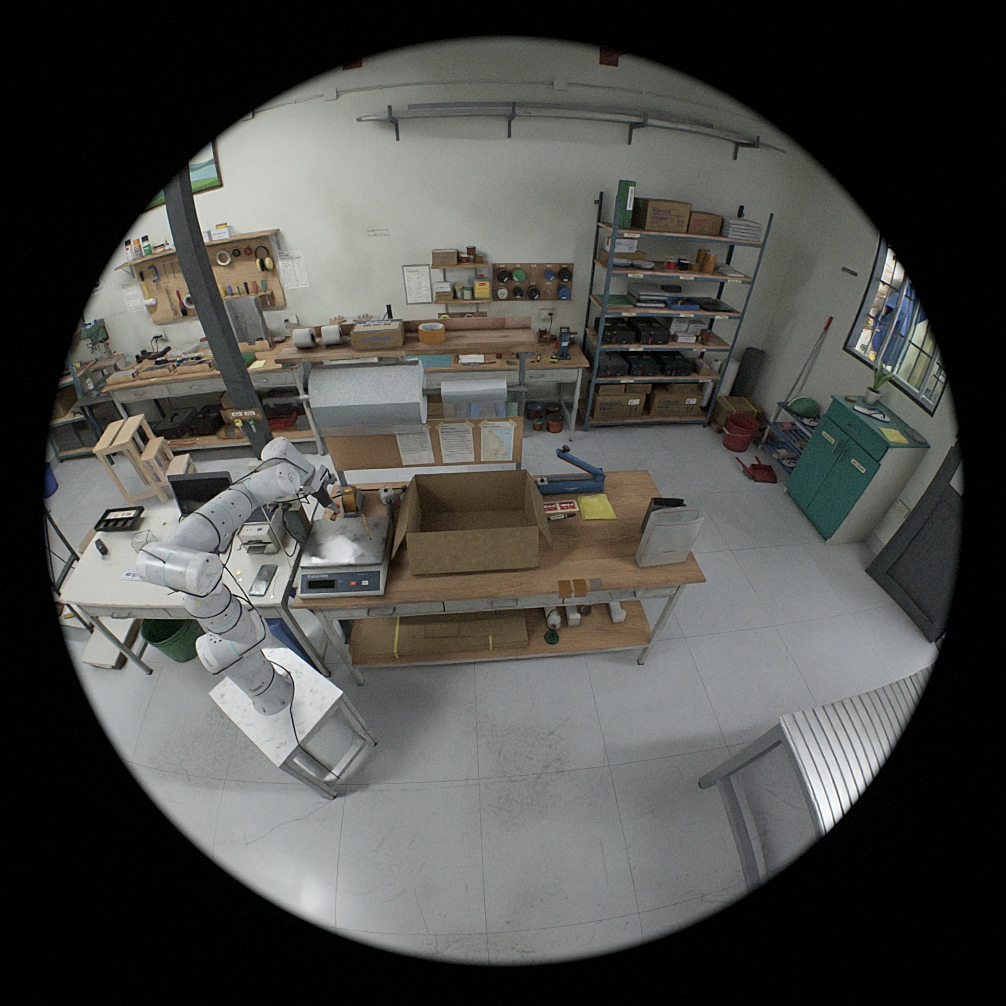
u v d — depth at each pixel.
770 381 3.720
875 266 2.353
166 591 1.518
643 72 2.267
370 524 1.620
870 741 1.045
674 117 2.405
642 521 1.774
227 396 3.297
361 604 1.457
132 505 2.898
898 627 2.183
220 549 1.674
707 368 3.498
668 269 2.953
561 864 1.449
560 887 1.385
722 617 2.306
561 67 2.260
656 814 1.576
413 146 2.562
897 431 2.190
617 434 3.756
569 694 1.987
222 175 2.481
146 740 1.695
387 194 2.757
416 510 1.653
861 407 2.440
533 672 2.074
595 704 1.949
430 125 2.480
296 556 1.677
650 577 1.546
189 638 1.992
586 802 1.624
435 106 2.313
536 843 1.509
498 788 1.670
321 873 1.385
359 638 1.949
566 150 2.650
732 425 3.452
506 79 2.309
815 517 2.785
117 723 1.723
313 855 1.435
